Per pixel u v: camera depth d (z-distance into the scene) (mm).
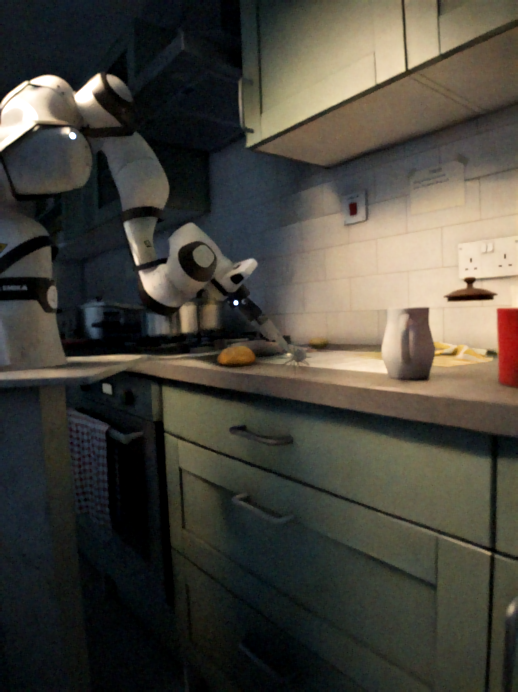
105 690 1223
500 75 854
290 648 806
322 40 1000
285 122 1102
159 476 1153
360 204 1324
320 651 745
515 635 459
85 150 719
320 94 1008
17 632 727
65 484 784
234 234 1824
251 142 1207
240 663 952
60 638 729
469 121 1065
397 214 1240
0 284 684
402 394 570
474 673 533
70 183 725
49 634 728
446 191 1124
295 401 754
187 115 1521
